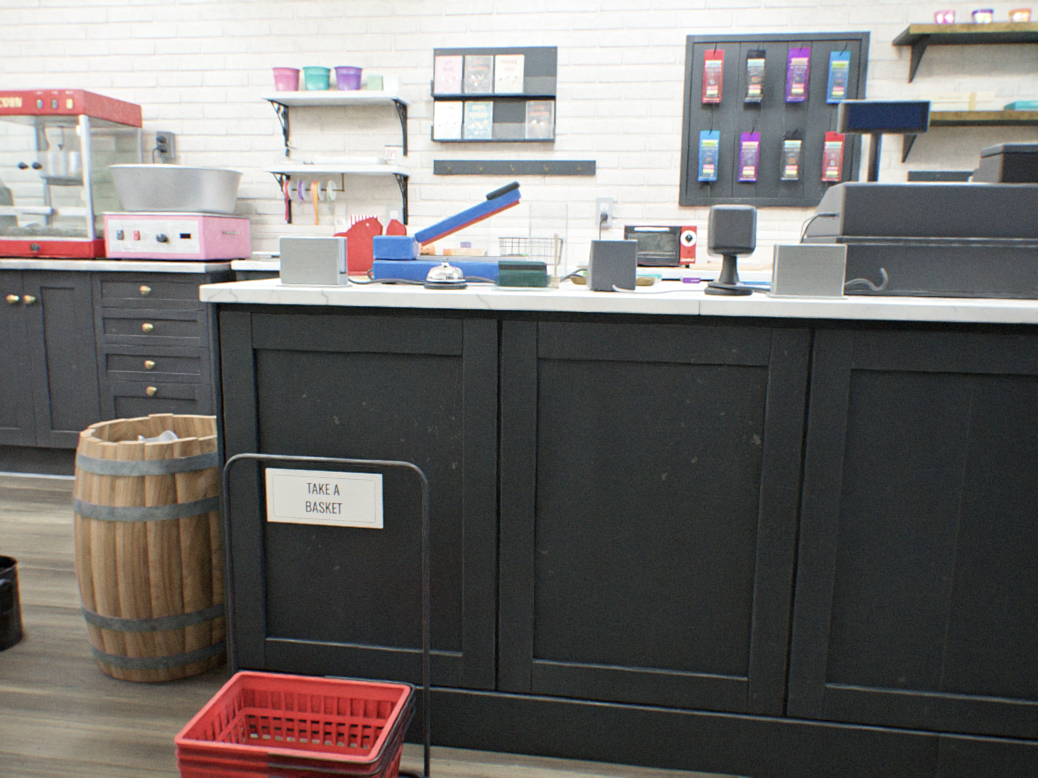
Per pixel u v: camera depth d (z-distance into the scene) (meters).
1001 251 1.562
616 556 1.647
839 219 1.623
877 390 1.524
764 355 1.529
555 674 1.691
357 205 3.745
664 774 1.668
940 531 1.550
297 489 1.579
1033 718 1.569
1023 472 1.512
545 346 1.583
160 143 3.781
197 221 3.342
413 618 1.731
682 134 3.470
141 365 3.429
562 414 1.615
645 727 1.676
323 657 1.760
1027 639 1.560
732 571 1.618
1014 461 1.511
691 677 1.651
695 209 3.547
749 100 3.397
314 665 1.766
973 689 1.590
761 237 3.519
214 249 3.436
